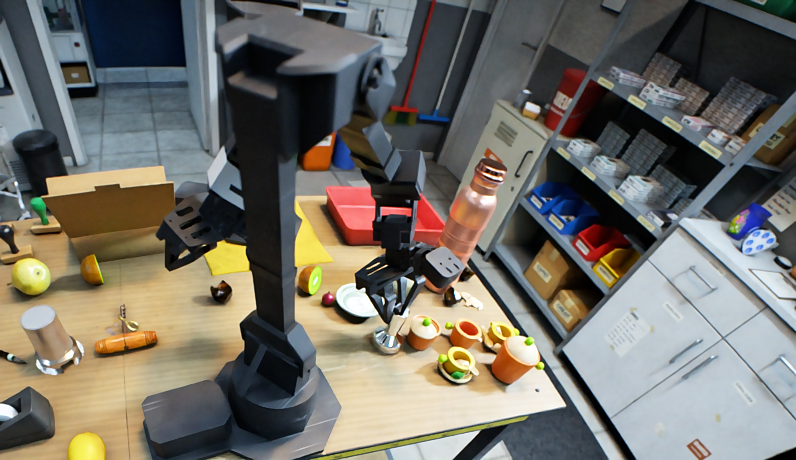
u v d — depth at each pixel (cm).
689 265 132.8
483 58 243.4
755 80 121.6
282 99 20.3
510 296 231.9
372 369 67.0
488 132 212.3
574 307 195.2
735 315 122.1
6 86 182.1
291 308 40.4
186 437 51.0
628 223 183.6
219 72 227.6
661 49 146.2
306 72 18.7
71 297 67.7
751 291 115.9
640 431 167.2
